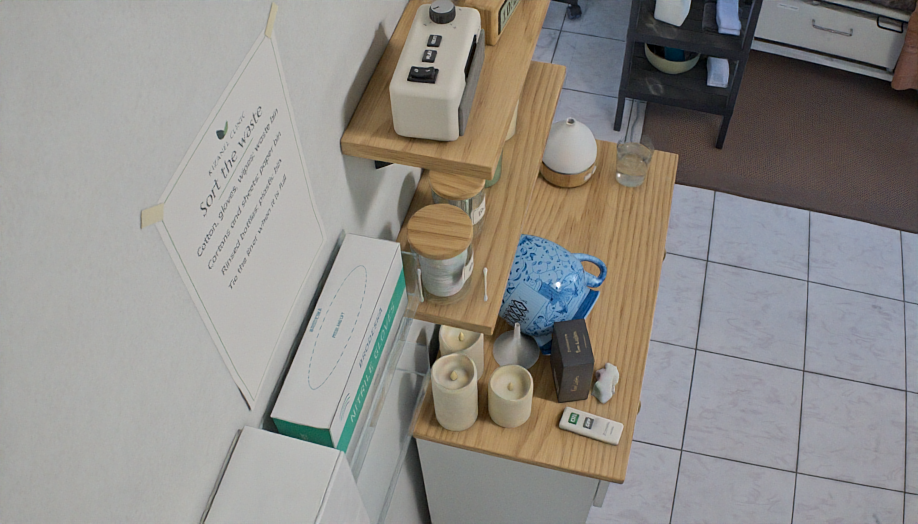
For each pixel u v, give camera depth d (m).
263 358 0.808
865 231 2.731
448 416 1.411
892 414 2.345
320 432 0.827
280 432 0.855
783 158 2.915
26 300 0.443
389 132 0.903
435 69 0.839
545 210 1.726
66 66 0.436
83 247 0.490
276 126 0.732
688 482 2.262
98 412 0.538
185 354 0.650
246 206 0.704
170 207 0.584
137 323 0.570
